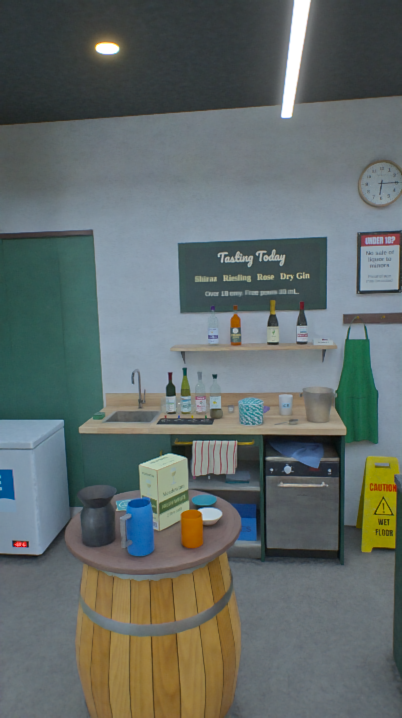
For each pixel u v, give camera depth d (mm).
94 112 3544
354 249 3591
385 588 3091
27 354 3988
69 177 3759
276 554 3475
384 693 2315
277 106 3516
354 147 3494
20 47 2564
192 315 3798
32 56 2666
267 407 3749
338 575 3239
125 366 3919
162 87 3133
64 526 4018
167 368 3881
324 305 3654
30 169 3785
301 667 2483
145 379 3915
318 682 2388
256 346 3578
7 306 3944
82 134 3702
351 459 3812
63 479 3898
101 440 3407
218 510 1999
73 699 2335
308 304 3667
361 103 3449
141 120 3638
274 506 3339
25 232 3830
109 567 1694
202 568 1821
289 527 3347
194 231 3707
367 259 3567
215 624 1840
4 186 3828
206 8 2253
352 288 3631
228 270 3700
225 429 3274
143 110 3533
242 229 3664
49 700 2334
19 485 3445
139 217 3740
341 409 3673
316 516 3314
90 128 3689
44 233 3813
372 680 2391
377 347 3670
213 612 1831
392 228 3541
